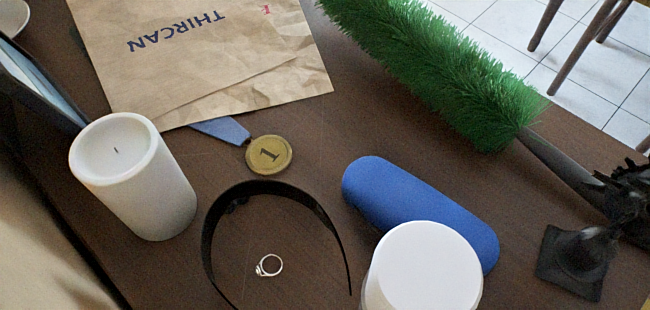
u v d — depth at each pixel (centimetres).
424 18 48.0
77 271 37.0
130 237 42.0
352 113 49.7
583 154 46.5
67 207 43.8
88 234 42.2
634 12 184.0
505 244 41.3
